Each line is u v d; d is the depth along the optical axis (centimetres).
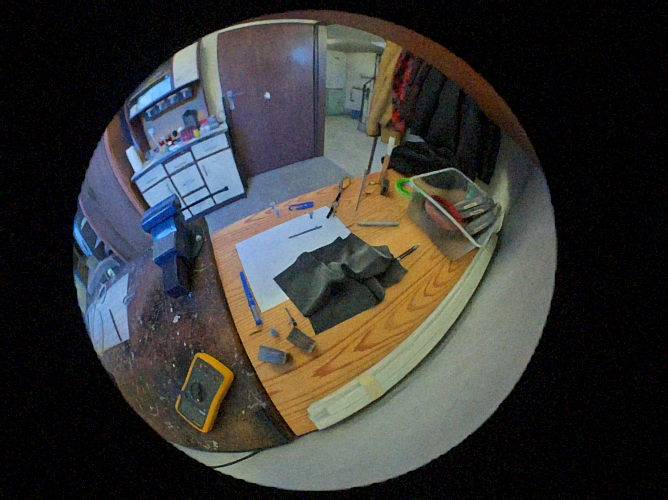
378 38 92.1
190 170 110.3
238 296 36.0
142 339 24.5
